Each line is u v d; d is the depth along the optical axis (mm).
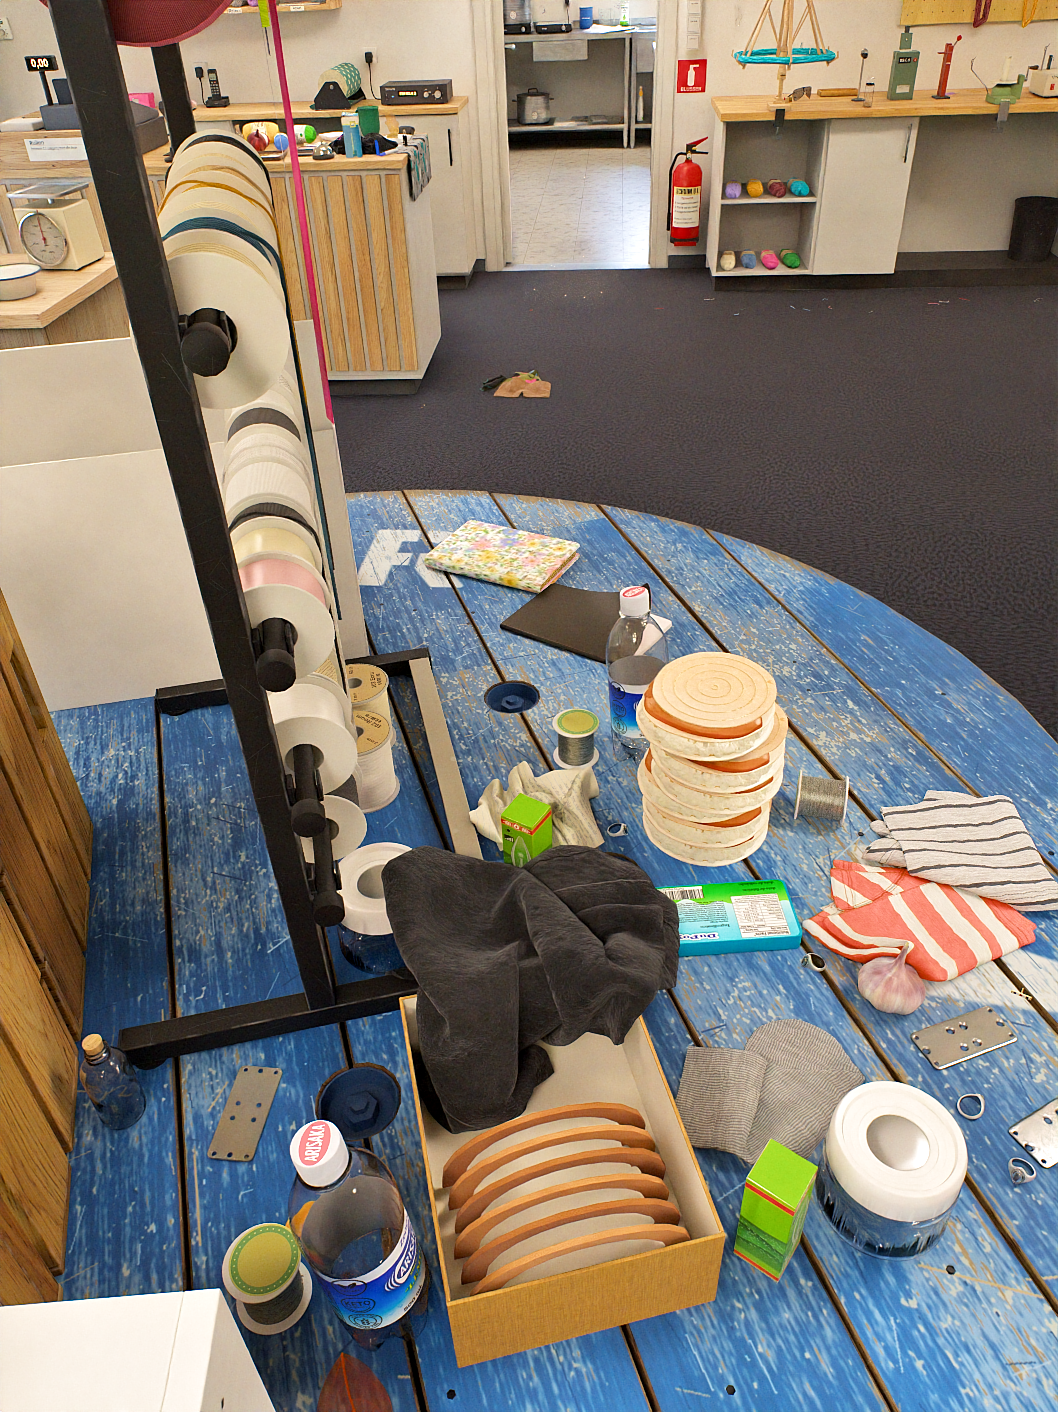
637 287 5699
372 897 976
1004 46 5258
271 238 777
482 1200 737
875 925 1027
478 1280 769
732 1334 740
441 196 5476
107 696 1387
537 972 878
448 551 1660
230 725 1345
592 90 9644
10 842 867
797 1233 760
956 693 1344
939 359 4591
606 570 1638
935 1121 772
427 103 5351
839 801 1126
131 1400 418
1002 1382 710
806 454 3817
